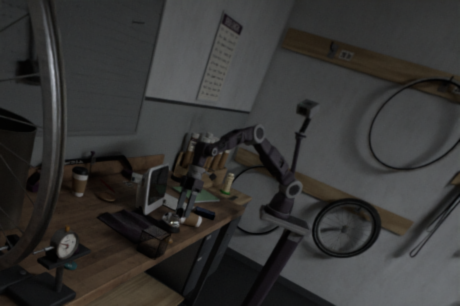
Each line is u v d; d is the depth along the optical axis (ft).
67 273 2.983
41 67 1.199
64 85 1.256
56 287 2.602
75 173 4.134
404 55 7.127
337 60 7.705
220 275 9.999
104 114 4.594
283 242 5.419
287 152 9.086
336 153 8.486
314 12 7.641
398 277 8.829
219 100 7.315
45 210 1.571
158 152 6.391
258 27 6.983
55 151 1.386
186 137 6.986
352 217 8.858
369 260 9.043
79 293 2.810
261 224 10.266
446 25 6.639
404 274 8.728
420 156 7.632
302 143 8.808
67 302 2.679
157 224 4.359
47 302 2.507
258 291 6.020
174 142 6.687
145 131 5.678
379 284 9.143
